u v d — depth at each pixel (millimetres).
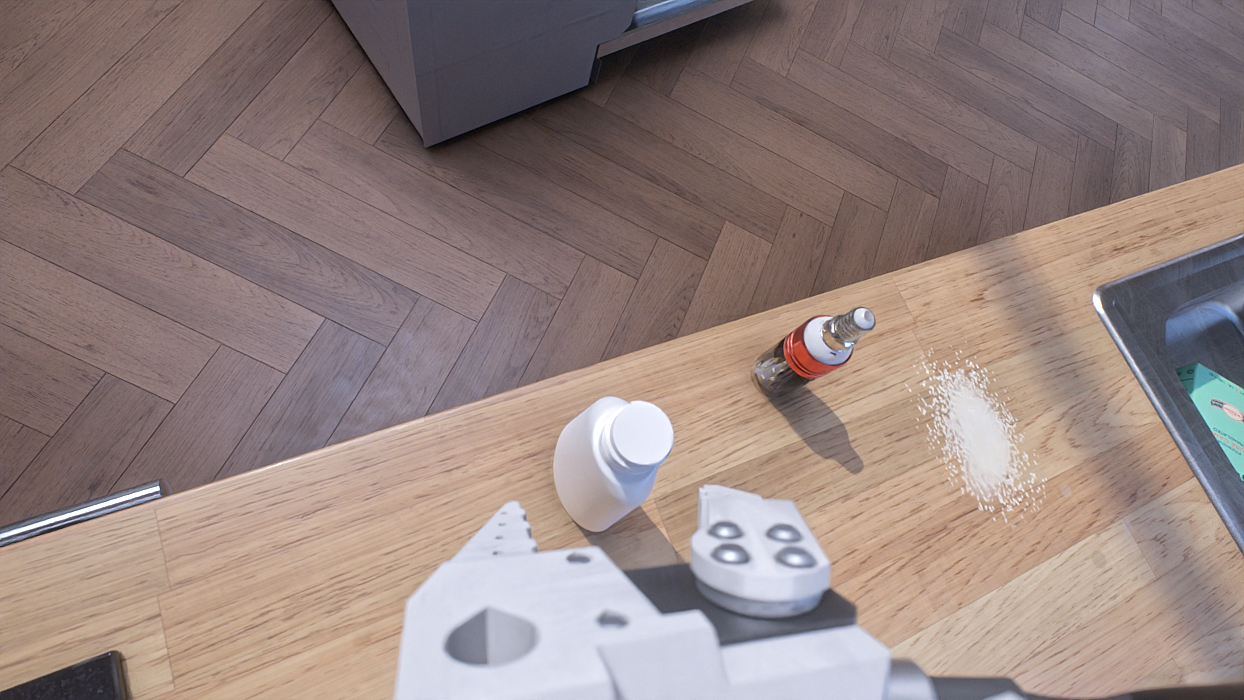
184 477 1083
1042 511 383
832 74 1777
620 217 1459
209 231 1231
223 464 1103
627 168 1509
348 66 1425
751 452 352
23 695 243
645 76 1616
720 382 362
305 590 281
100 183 1213
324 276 1254
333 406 1177
